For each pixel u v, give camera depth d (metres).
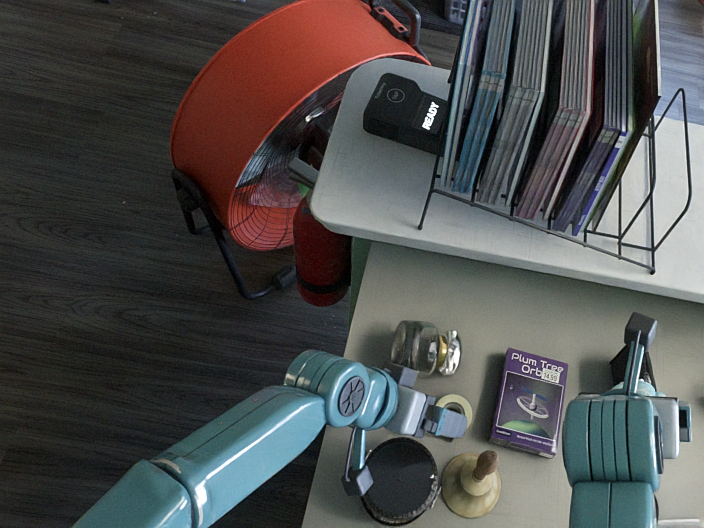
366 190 0.951
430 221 0.944
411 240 0.930
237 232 1.773
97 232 1.980
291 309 1.969
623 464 0.511
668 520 0.987
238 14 2.544
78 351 1.794
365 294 1.088
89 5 2.429
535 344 1.099
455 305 1.109
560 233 0.975
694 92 2.800
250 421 0.642
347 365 0.728
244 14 2.550
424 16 2.725
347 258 1.360
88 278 1.903
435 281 1.125
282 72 1.513
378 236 0.934
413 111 0.993
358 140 0.995
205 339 1.875
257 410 0.659
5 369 1.737
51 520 1.583
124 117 2.207
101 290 1.892
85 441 1.684
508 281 1.152
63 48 2.307
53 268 1.899
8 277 1.862
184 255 1.994
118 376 1.780
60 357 1.778
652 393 0.745
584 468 0.518
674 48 2.926
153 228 2.021
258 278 2.000
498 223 0.964
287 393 0.690
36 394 1.720
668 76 2.822
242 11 2.556
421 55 1.908
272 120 1.482
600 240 0.982
